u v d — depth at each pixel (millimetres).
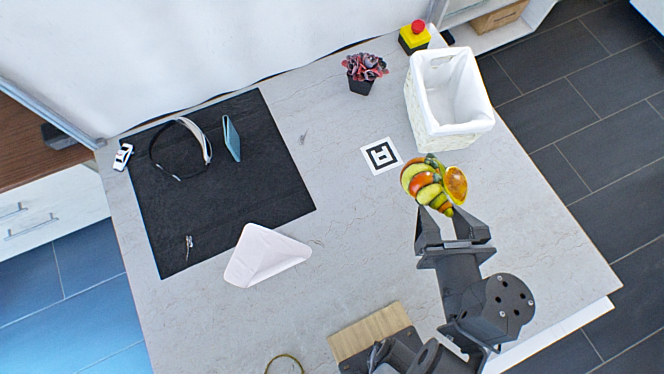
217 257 833
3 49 628
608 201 1674
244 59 902
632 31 2025
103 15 657
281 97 986
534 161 1740
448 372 408
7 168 1131
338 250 842
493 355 770
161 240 841
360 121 964
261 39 876
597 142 1781
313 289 811
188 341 771
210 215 863
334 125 958
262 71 981
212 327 781
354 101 985
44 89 730
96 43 701
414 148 938
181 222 856
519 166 924
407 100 960
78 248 1566
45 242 1506
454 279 473
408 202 886
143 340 1443
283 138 943
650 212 1659
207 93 960
